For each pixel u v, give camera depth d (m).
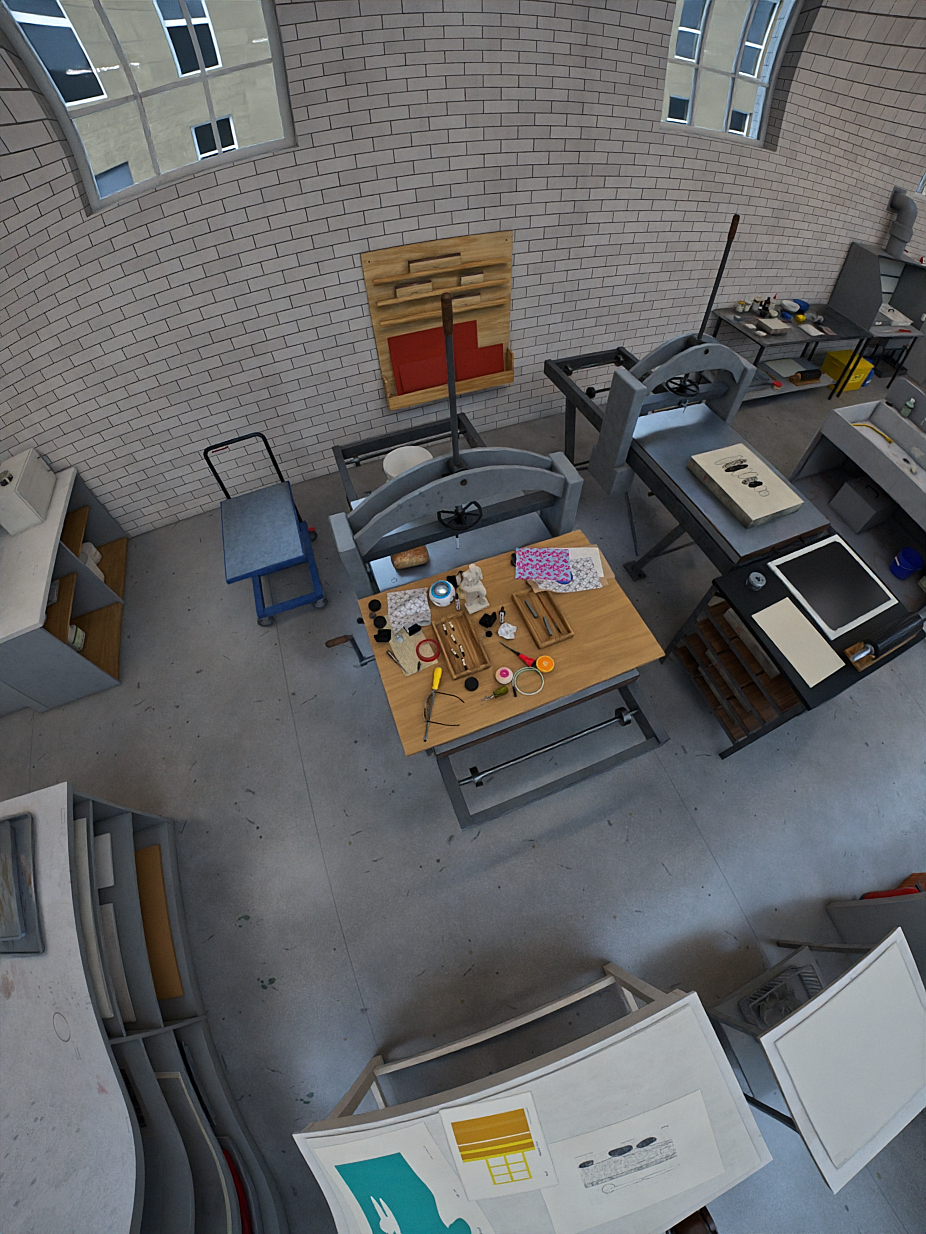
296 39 1.461
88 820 1.761
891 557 3.237
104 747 2.669
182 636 3.115
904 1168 1.272
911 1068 0.960
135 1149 0.911
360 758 2.634
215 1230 1.059
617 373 2.521
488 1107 1.036
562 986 1.987
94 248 1.965
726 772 2.518
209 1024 1.860
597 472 3.118
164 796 2.510
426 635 2.022
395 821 2.441
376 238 2.611
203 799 2.505
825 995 1.205
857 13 1.877
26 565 2.444
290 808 2.482
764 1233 1.200
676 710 2.737
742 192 2.964
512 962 2.056
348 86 1.804
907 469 2.976
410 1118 1.021
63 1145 0.901
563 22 1.685
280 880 2.274
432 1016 1.928
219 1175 1.158
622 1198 0.811
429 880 2.276
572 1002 1.944
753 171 2.805
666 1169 0.856
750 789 2.457
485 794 2.510
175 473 3.390
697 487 2.527
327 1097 1.697
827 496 3.607
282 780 2.568
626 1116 0.993
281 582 3.347
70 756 2.630
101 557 3.495
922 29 2.039
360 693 2.857
